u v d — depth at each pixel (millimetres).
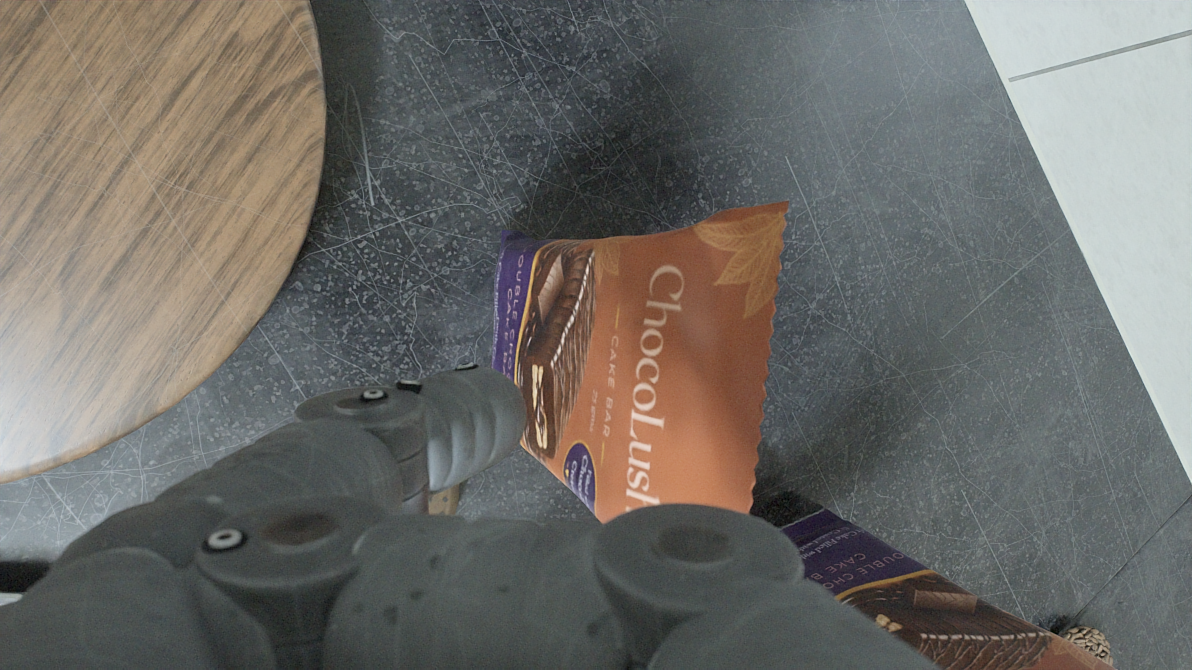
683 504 72
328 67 286
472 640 59
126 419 245
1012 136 392
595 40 317
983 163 388
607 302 172
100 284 238
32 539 271
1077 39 346
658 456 151
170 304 245
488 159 308
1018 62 377
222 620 59
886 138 368
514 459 325
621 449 160
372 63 291
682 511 71
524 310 241
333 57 286
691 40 331
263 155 249
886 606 281
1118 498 444
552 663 58
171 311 245
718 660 52
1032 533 425
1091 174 384
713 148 340
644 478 154
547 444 207
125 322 242
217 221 247
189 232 245
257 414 290
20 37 226
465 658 59
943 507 403
